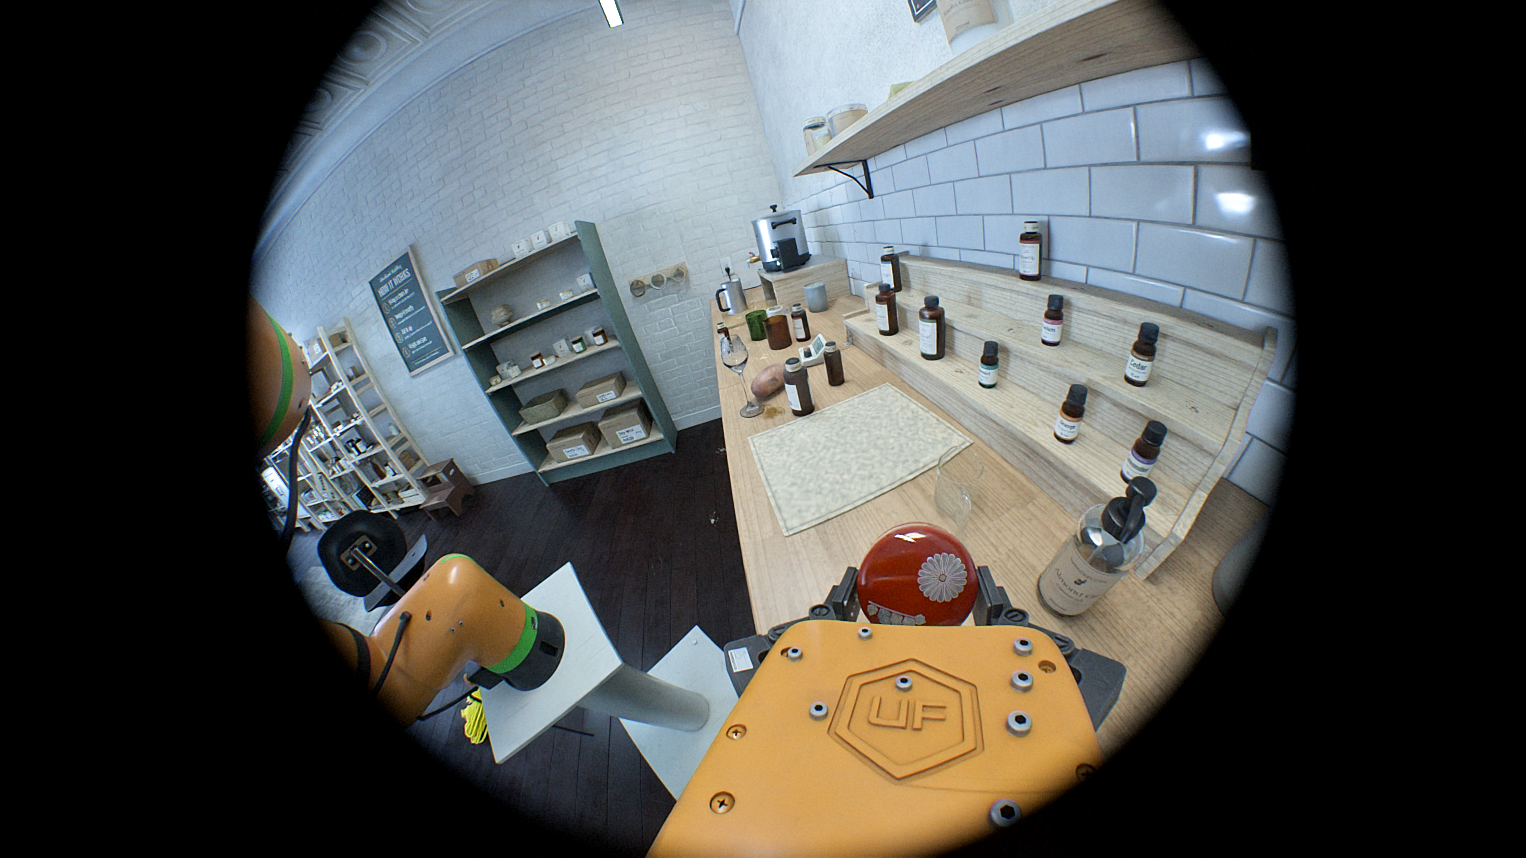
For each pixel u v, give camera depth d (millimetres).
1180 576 111
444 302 1301
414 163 1096
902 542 129
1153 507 148
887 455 426
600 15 1113
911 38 439
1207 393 144
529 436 1870
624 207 1641
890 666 62
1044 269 405
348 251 1074
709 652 802
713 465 1808
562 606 407
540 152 1375
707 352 2100
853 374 676
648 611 985
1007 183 414
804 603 264
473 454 1928
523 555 1292
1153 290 228
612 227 1667
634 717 398
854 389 620
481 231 1433
